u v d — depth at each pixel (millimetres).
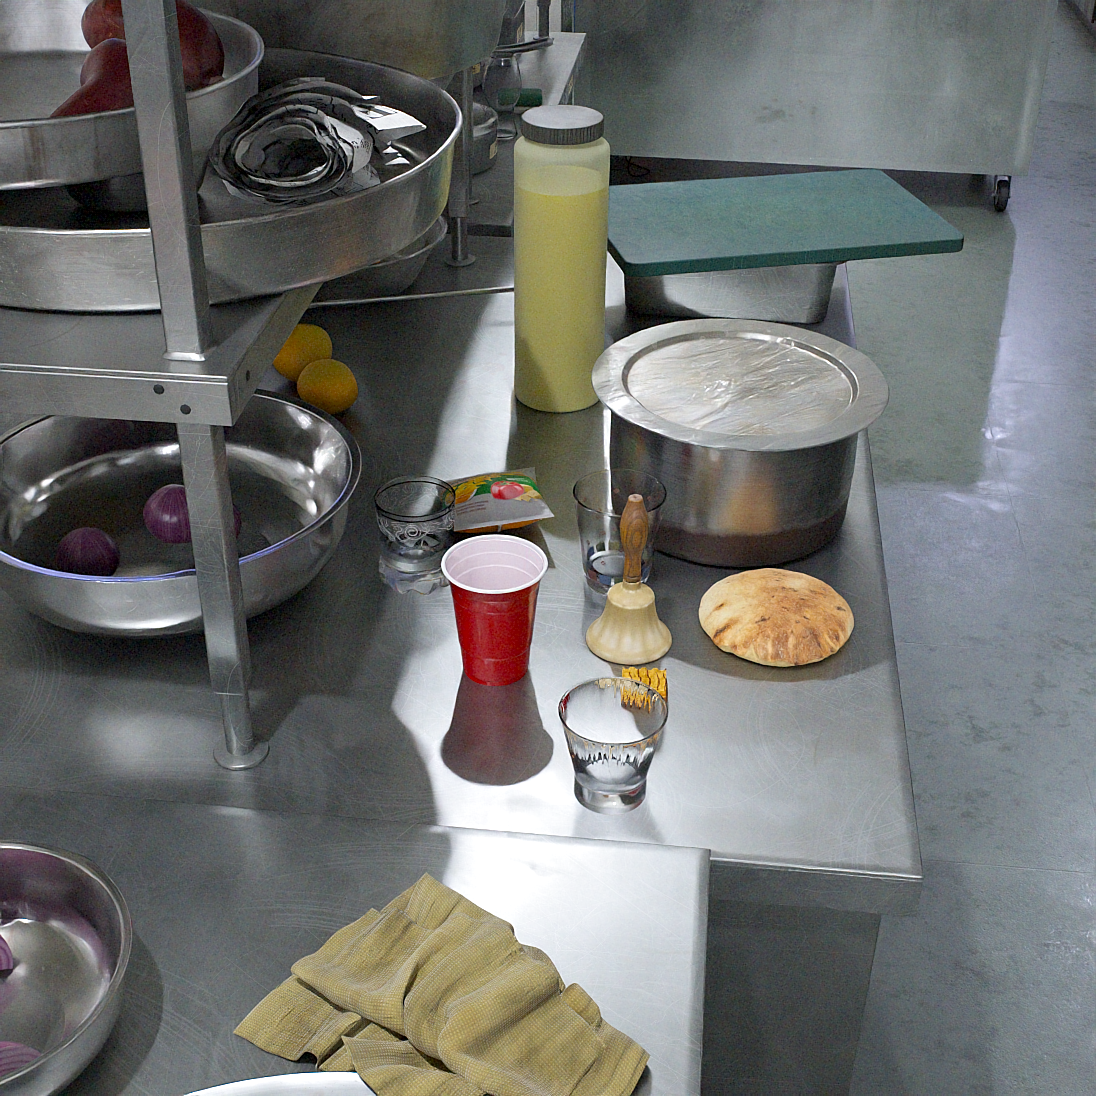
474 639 1369
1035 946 2280
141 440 1668
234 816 1189
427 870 1143
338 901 1114
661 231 2057
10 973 1048
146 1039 1005
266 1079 947
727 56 4798
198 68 1392
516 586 1416
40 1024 1012
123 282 1143
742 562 1559
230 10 1628
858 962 1274
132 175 1306
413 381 1931
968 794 2569
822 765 1312
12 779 1281
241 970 1057
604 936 1089
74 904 1057
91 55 1243
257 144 1157
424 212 1288
